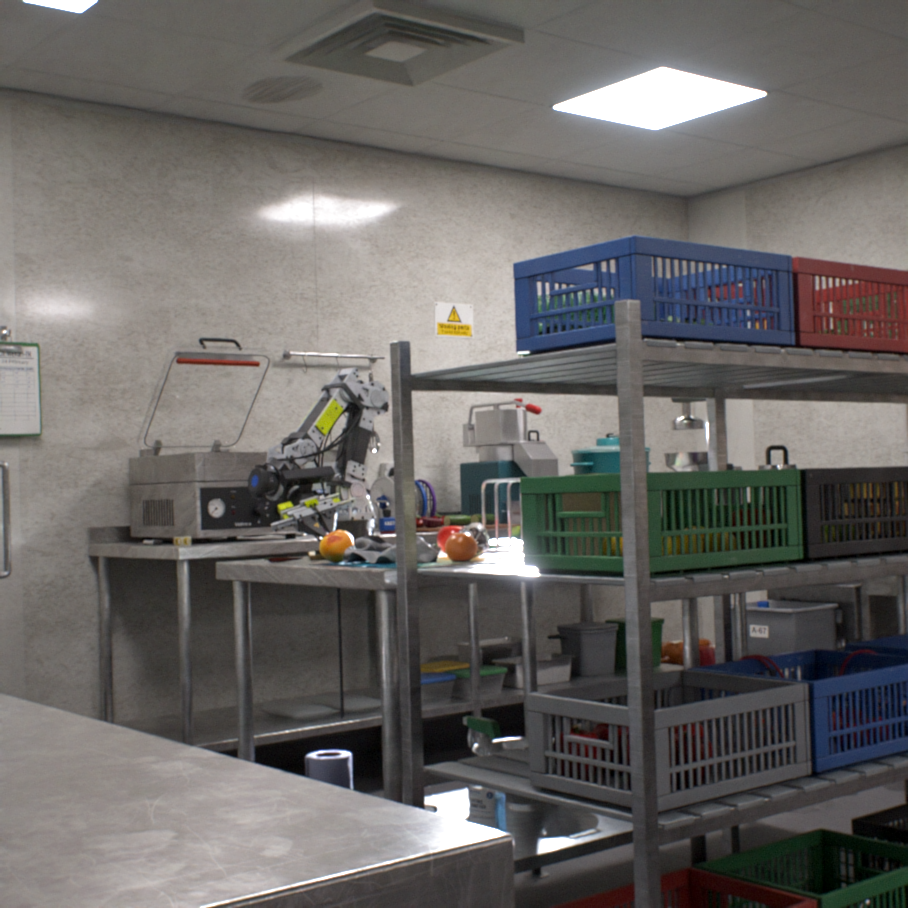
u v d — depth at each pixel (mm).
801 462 6265
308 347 5374
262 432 5229
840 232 6085
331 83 4703
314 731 4552
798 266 2425
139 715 4871
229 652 5105
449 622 5758
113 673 4816
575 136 5520
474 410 5888
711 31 4284
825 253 6149
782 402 6347
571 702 2293
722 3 4036
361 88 4772
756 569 2308
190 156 5083
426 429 5722
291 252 5342
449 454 5793
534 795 2359
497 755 2711
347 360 5487
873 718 2625
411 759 2569
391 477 5358
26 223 4682
